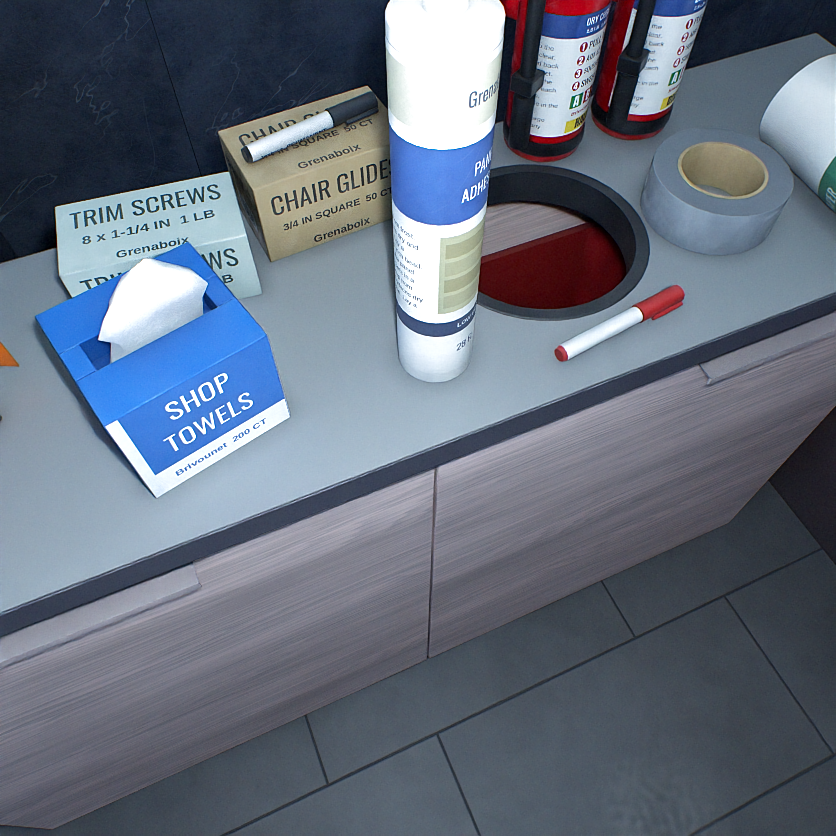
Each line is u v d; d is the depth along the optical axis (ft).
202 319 1.589
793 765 3.899
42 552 1.651
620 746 3.956
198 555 1.732
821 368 2.792
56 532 1.678
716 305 2.051
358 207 2.150
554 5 1.960
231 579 2.092
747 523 4.684
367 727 4.018
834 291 2.078
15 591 1.600
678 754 3.933
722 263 2.142
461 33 1.123
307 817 3.777
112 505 1.715
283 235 2.094
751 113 2.545
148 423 1.516
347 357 1.956
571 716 4.043
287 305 2.061
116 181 5.187
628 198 2.303
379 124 2.072
